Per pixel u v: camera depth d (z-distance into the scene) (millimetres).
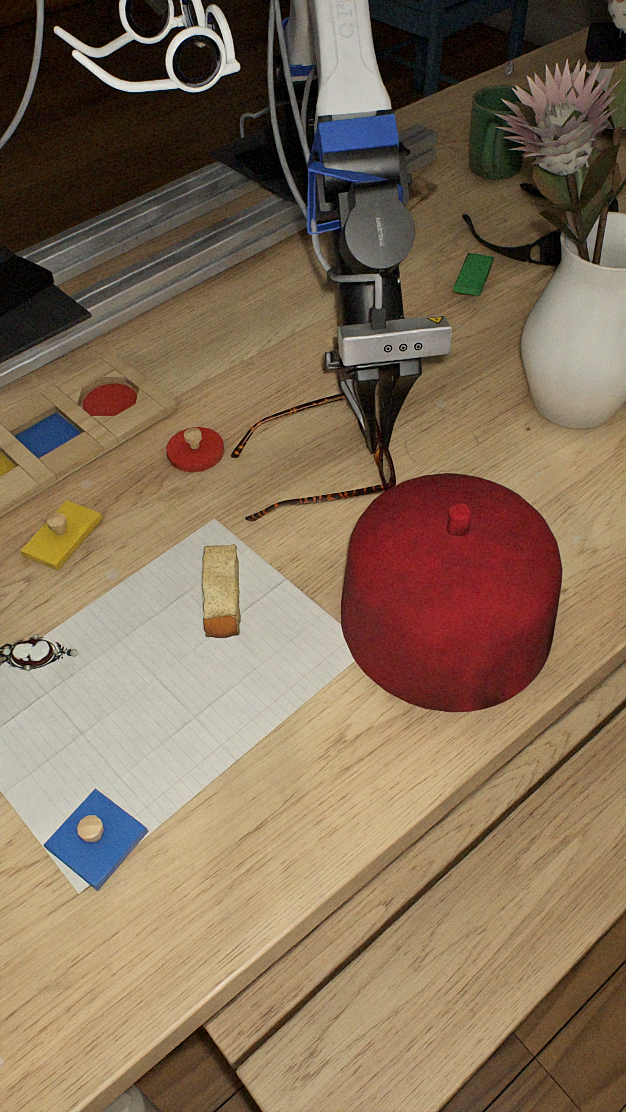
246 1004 868
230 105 3090
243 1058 856
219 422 942
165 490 882
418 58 3029
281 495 872
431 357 997
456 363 988
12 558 834
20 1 3576
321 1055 837
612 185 817
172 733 711
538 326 849
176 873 640
